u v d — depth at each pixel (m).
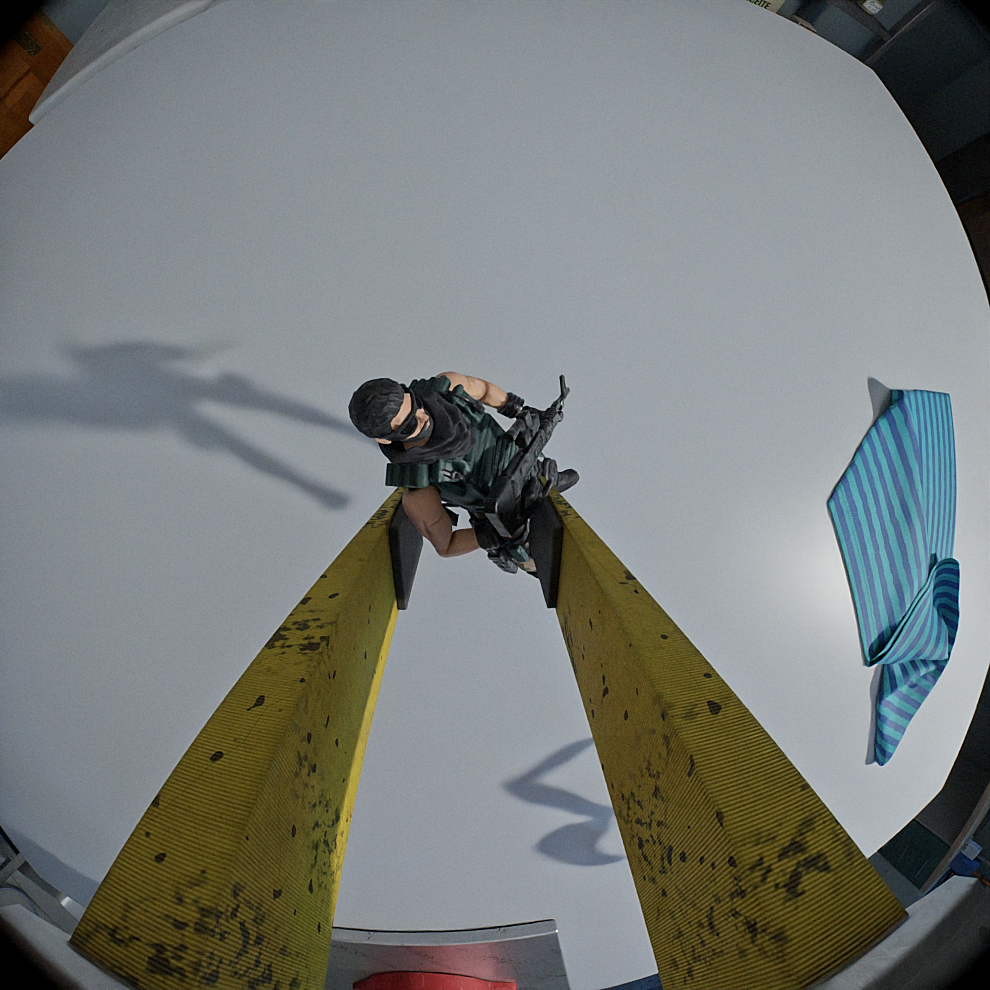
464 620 0.196
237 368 0.179
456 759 0.200
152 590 0.180
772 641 0.214
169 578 0.181
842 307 0.209
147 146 0.156
